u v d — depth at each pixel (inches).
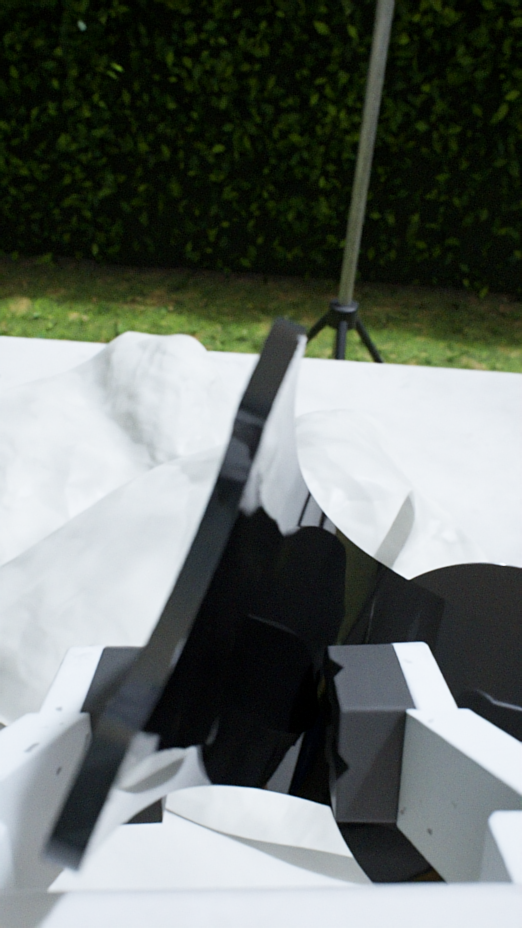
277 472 2.65
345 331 45.68
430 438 19.44
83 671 3.45
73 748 3.07
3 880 2.40
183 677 2.19
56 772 2.99
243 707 3.29
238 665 3.05
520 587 4.95
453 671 4.57
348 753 3.26
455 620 4.64
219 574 2.14
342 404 20.60
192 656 2.22
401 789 3.30
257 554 2.79
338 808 3.37
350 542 4.10
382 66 36.45
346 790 3.33
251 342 82.85
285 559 3.31
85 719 3.11
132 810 2.14
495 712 4.57
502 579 4.96
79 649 3.65
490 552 15.97
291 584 3.48
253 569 2.80
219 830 10.80
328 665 3.65
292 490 3.12
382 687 3.34
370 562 4.29
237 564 2.47
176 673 1.99
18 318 84.74
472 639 4.66
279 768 3.78
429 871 4.39
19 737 2.95
